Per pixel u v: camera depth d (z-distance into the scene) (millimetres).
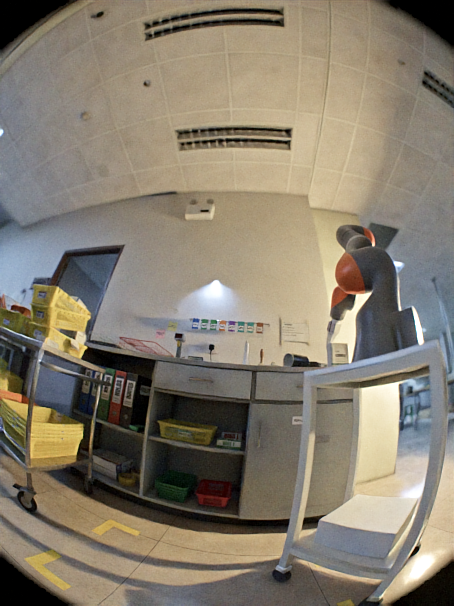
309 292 1631
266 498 709
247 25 578
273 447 834
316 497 679
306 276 1701
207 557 386
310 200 2253
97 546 270
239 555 411
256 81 1117
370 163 1606
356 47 525
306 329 1492
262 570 303
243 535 573
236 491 994
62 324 815
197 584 214
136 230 2110
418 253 2553
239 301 1634
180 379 1017
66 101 1019
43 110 983
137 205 2339
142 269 1847
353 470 556
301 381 973
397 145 1285
